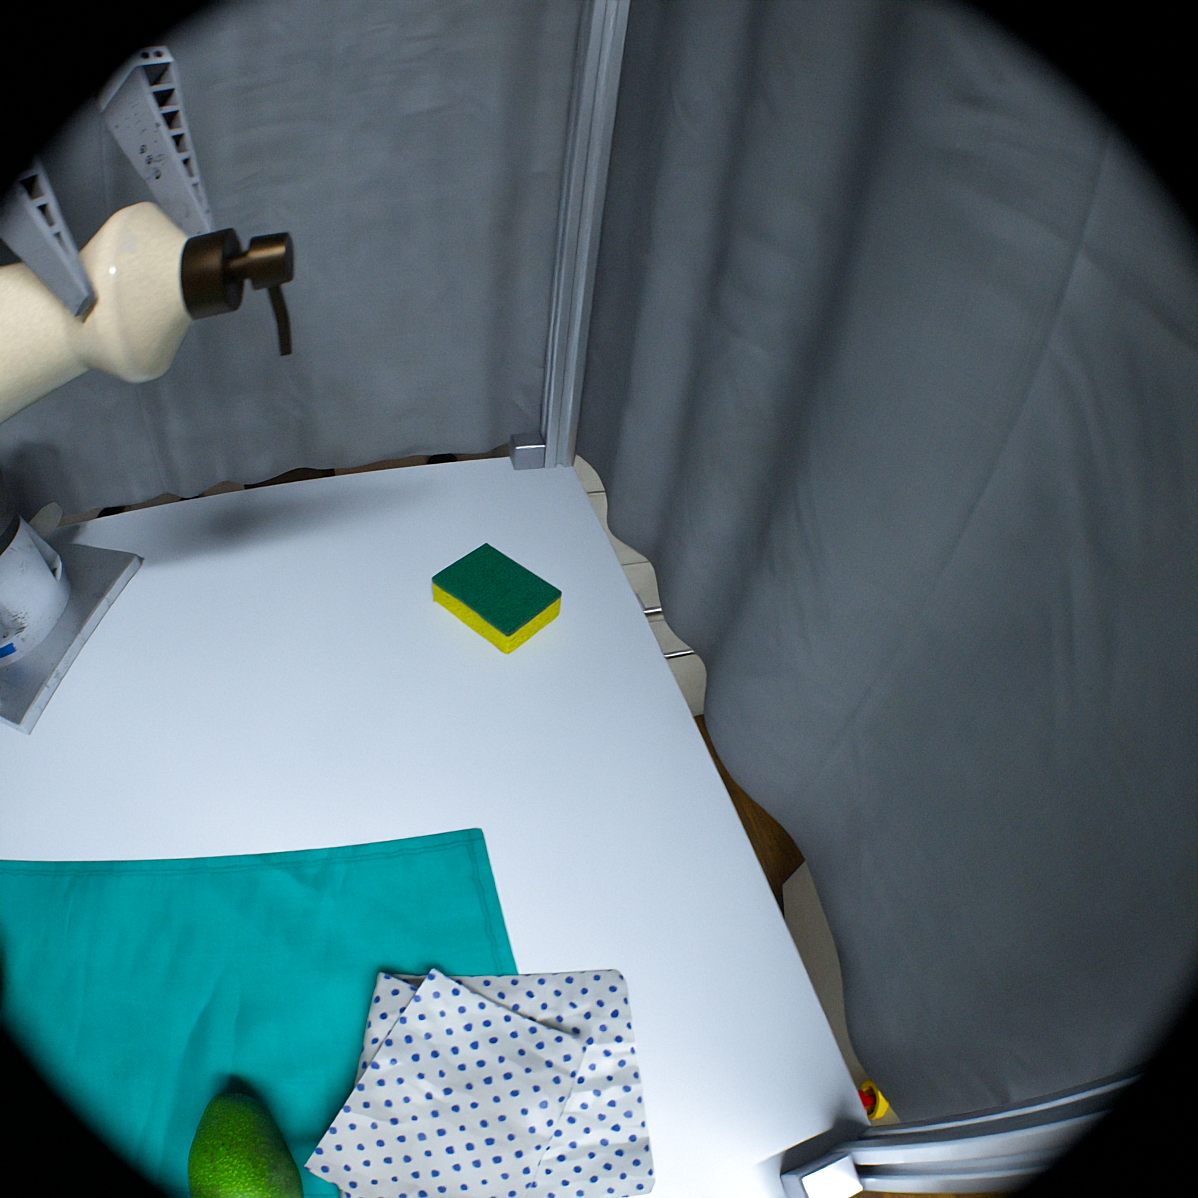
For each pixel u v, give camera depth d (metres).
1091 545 0.158
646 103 0.372
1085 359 0.144
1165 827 0.119
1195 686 0.116
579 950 0.309
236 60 0.284
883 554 0.247
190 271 0.154
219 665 0.410
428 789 0.368
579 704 0.426
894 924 0.263
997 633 0.206
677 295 0.390
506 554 0.524
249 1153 0.165
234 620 0.441
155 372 0.171
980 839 0.211
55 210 0.109
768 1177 0.217
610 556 0.536
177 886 0.292
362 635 0.447
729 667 0.382
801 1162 0.222
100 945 0.250
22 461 0.438
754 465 0.356
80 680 0.377
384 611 0.466
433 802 0.363
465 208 0.453
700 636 0.457
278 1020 0.253
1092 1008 0.135
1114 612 0.150
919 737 0.255
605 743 0.406
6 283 0.123
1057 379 0.157
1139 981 0.118
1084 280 0.133
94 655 0.395
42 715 0.348
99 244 0.128
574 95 0.380
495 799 0.369
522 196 0.465
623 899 0.333
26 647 0.363
